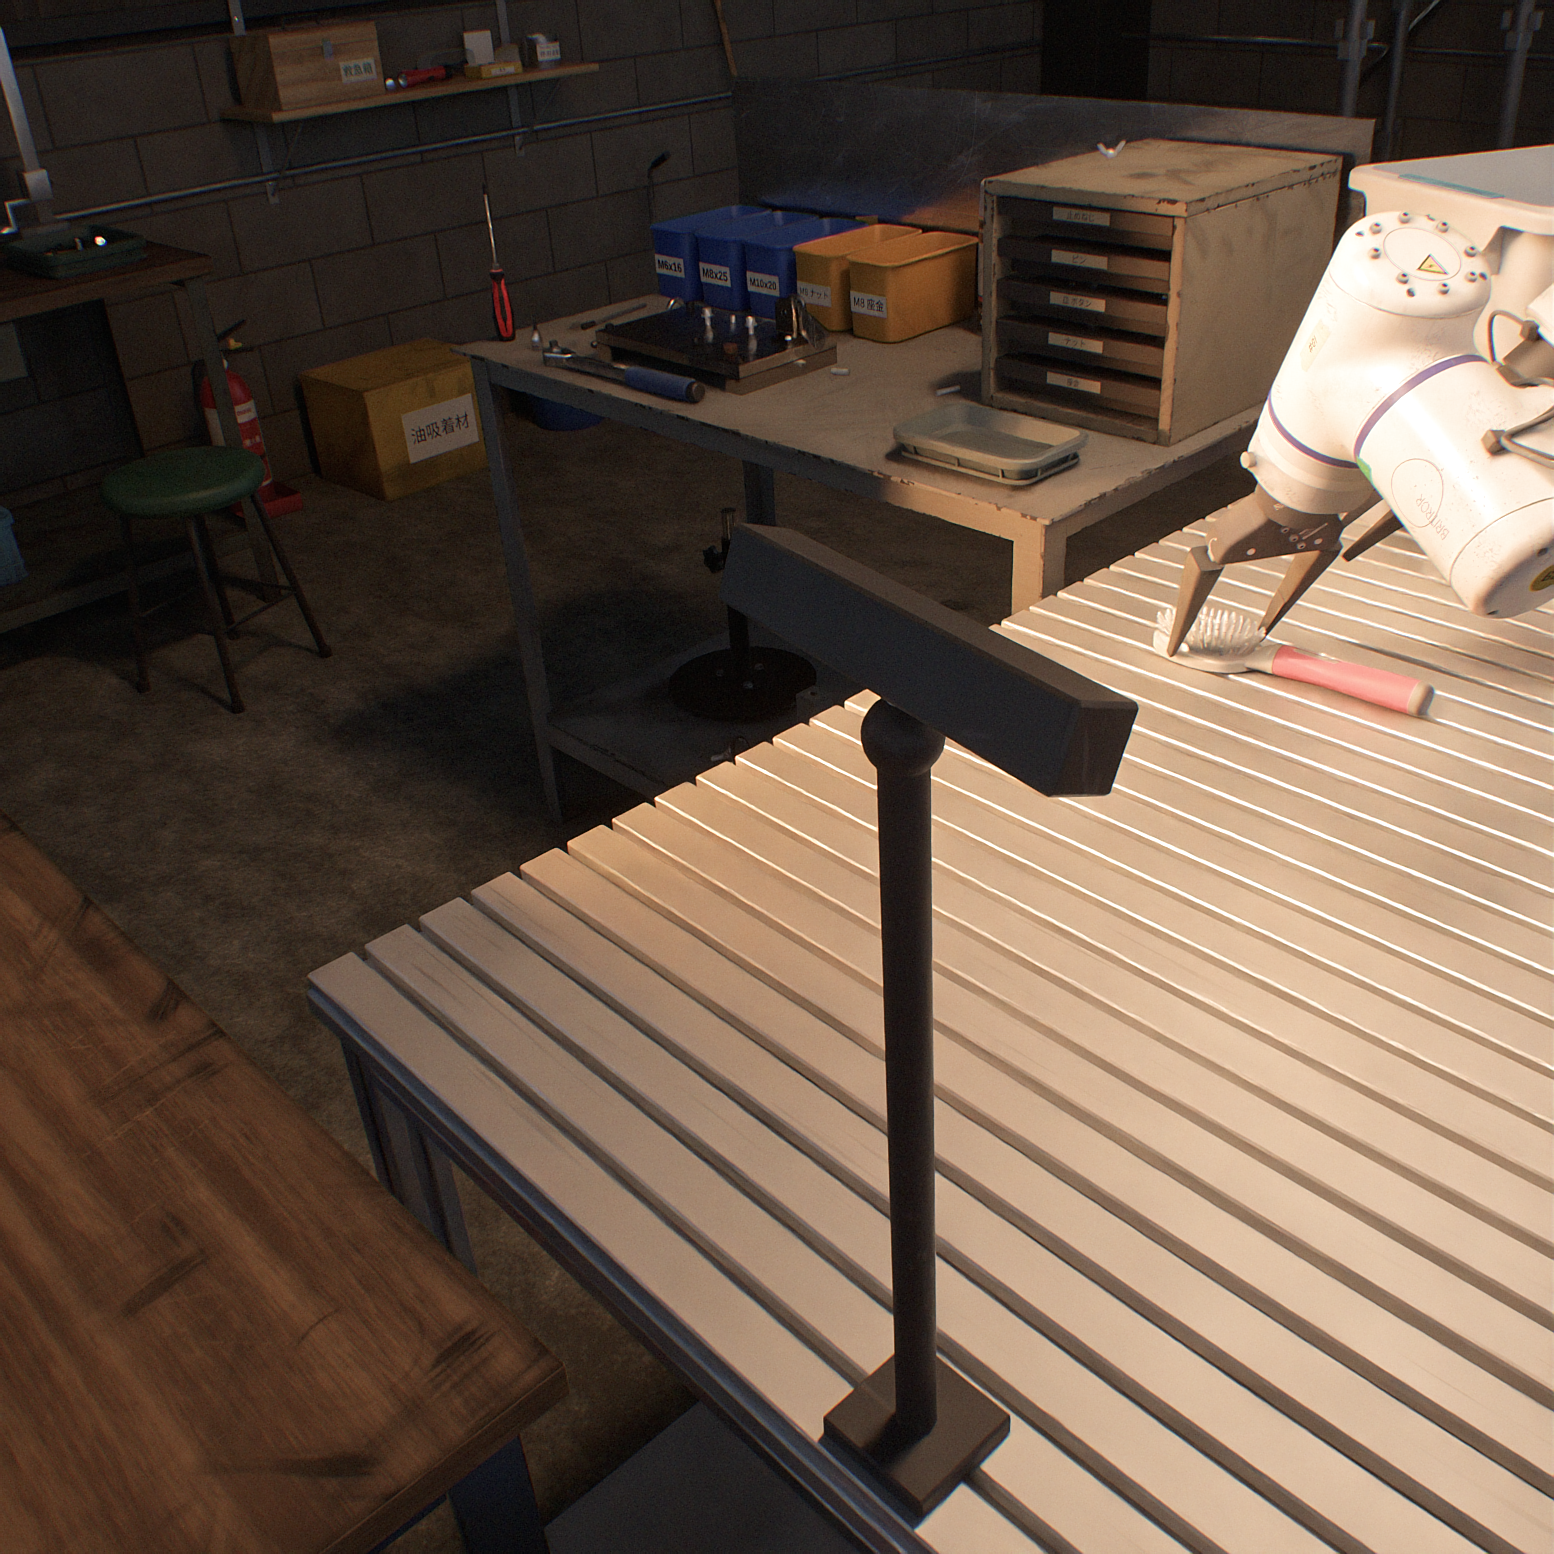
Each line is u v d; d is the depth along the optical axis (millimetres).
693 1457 1321
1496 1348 675
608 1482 1304
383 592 3604
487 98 4378
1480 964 909
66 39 3539
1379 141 5019
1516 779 1092
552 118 4555
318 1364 691
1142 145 1896
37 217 3621
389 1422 662
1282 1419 651
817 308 2216
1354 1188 762
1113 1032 872
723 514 2446
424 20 4156
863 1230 754
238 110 3778
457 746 2929
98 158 3674
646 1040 887
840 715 1221
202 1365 693
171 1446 655
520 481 4243
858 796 1111
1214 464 4068
